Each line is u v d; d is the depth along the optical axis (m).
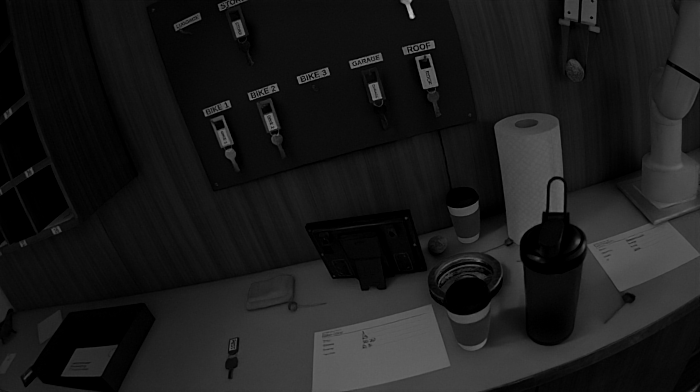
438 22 0.648
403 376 0.516
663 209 0.598
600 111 0.719
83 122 0.628
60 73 0.562
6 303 1.014
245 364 0.622
